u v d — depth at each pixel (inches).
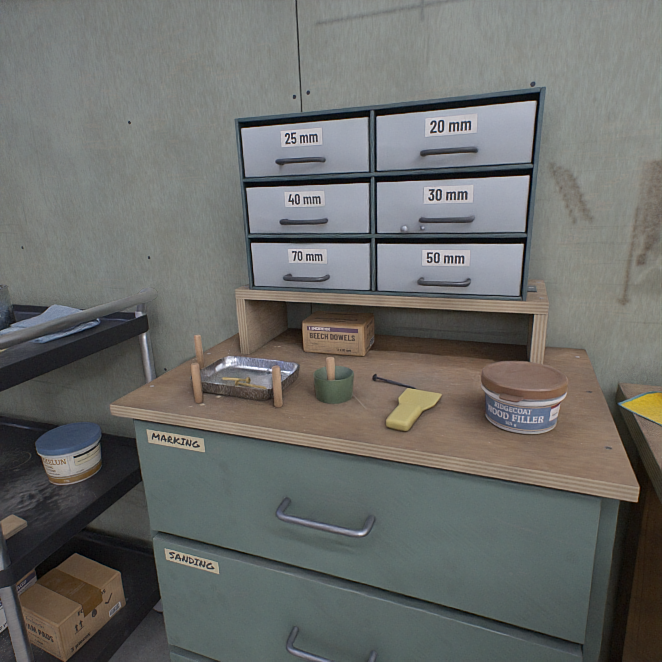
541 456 21.48
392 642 26.59
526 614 23.17
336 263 31.45
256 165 31.50
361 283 31.23
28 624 44.68
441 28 32.06
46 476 46.53
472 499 22.47
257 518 27.58
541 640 23.59
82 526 40.04
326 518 25.82
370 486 24.26
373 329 36.50
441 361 33.01
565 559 21.69
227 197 41.01
